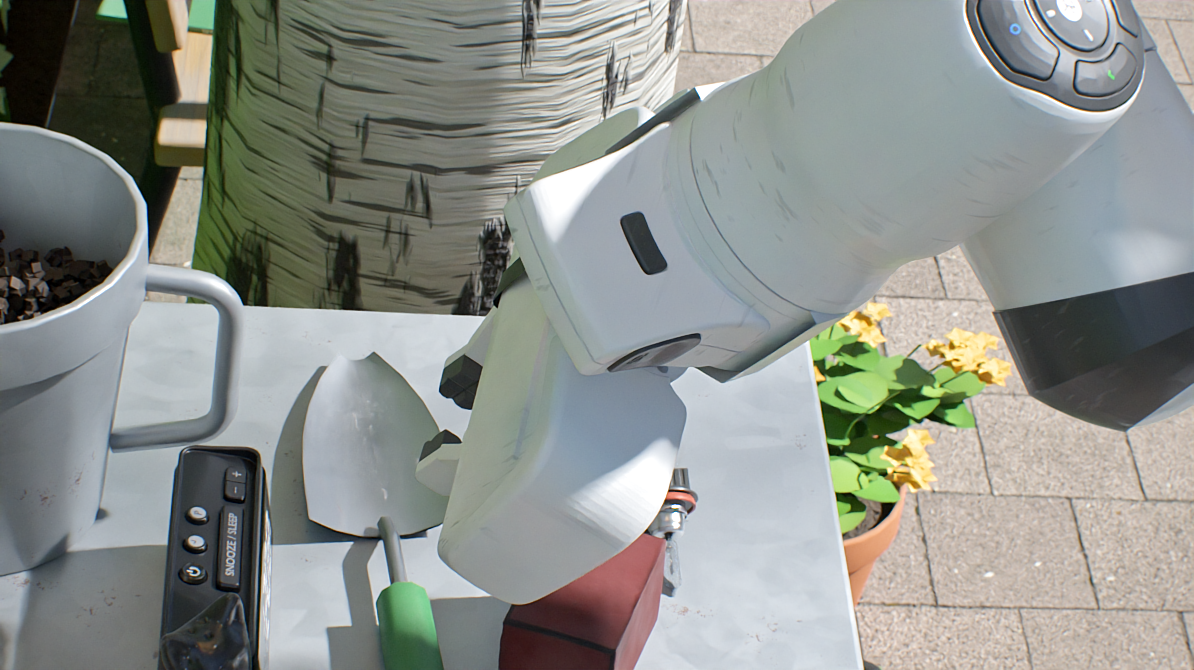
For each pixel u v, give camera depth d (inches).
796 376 51.30
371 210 59.08
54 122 115.89
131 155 114.27
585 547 34.04
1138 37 31.18
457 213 58.91
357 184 58.69
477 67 56.31
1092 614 95.44
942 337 108.42
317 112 57.93
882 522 87.37
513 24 55.79
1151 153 33.26
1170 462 102.98
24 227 45.85
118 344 43.25
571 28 56.28
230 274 62.99
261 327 51.16
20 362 40.91
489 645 44.61
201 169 113.80
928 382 86.86
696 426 49.82
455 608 45.28
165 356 50.18
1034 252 33.57
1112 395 33.59
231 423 48.75
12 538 44.21
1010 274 34.00
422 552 46.36
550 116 57.73
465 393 39.02
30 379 41.20
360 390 49.69
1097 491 101.20
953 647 93.50
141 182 88.58
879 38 30.66
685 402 50.37
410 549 46.39
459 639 44.67
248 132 59.79
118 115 116.75
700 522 47.61
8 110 106.31
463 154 57.82
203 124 85.42
